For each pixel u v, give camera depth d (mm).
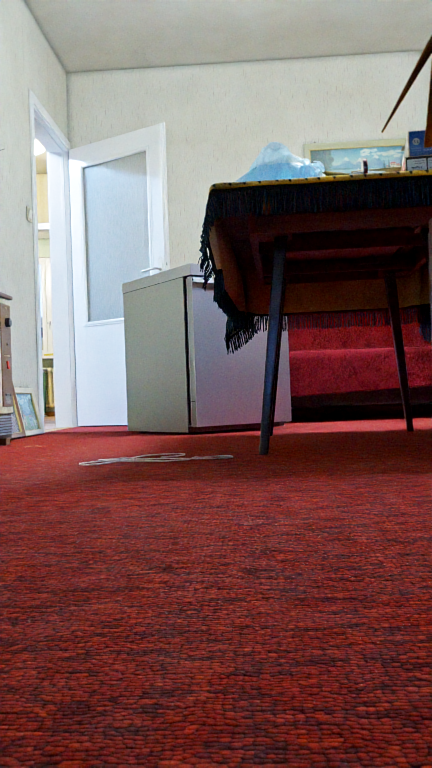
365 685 414
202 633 517
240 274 3285
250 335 3310
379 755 334
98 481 1551
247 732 361
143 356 3764
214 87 5377
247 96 5362
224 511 1073
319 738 352
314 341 5084
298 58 5346
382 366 4419
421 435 2747
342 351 4449
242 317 3193
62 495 1334
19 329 4128
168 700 404
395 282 2969
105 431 4282
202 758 337
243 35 4976
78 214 5294
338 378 4427
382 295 3221
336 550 776
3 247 3914
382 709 382
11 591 654
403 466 1626
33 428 4127
